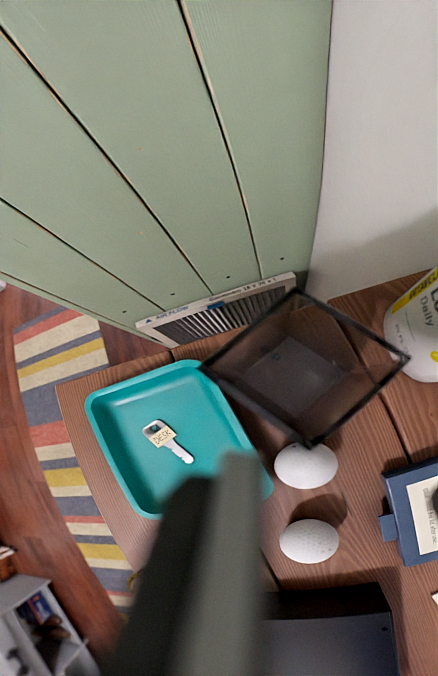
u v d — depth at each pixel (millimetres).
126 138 173
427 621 95
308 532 132
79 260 342
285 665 85
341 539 147
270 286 580
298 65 116
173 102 144
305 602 119
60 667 521
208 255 427
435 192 144
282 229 394
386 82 96
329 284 513
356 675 70
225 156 223
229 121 175
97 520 976
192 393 209
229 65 113
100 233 302
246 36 89
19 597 720
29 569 966
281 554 154
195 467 191
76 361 1234
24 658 461
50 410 1201
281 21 78
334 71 118
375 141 156
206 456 192
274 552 156
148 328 641
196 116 164
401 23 55
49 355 1294
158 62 103
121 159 197
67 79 100
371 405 176
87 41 76
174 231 341
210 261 448
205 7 66
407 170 153
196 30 82
